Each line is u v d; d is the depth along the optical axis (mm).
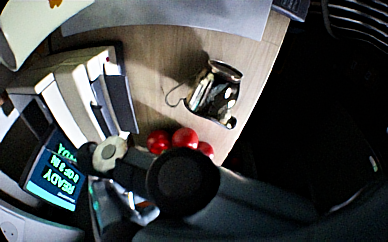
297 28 587
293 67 1017
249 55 194
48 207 238
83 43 168
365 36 130
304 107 1340
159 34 175
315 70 988
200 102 186
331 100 1209
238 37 175
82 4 72
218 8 114
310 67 979
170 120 307
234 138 347
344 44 688
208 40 182
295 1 96
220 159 428
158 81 236
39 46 138
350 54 620
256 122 1558
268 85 1189
